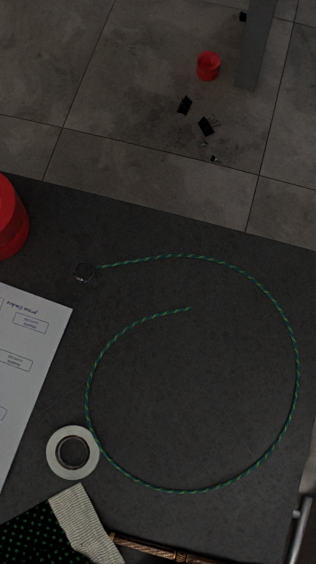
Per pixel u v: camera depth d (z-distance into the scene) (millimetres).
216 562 434
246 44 1442
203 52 1611
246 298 506
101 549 437
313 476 1335
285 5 1738
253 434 472
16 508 454
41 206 531
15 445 466
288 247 520
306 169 1568
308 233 1513
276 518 452
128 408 478
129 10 1727
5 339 492
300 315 502
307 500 540
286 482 461
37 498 456
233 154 1579
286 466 465
